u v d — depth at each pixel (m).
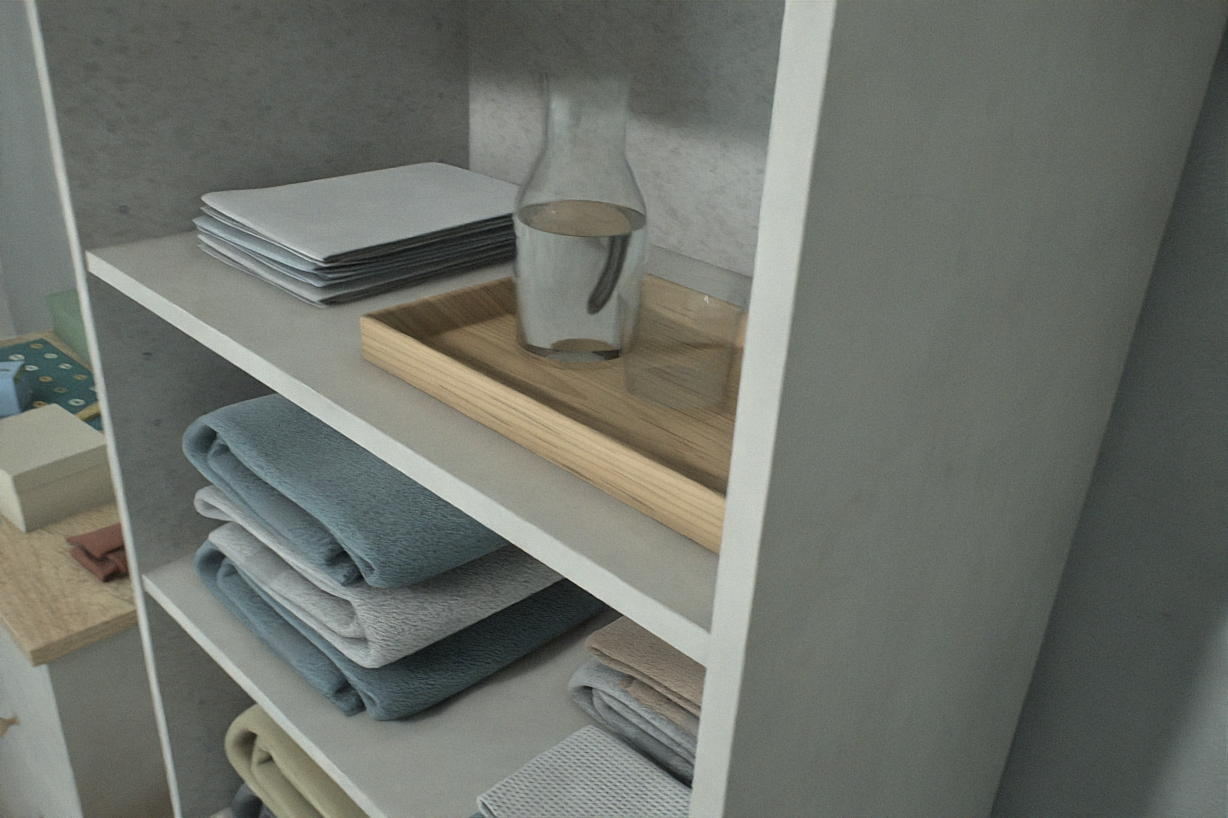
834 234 0.352
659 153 0.884
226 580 0.919
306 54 0.896
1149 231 0.611
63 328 1.780
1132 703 0.755
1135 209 0.578
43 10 0.741
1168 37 0.521
